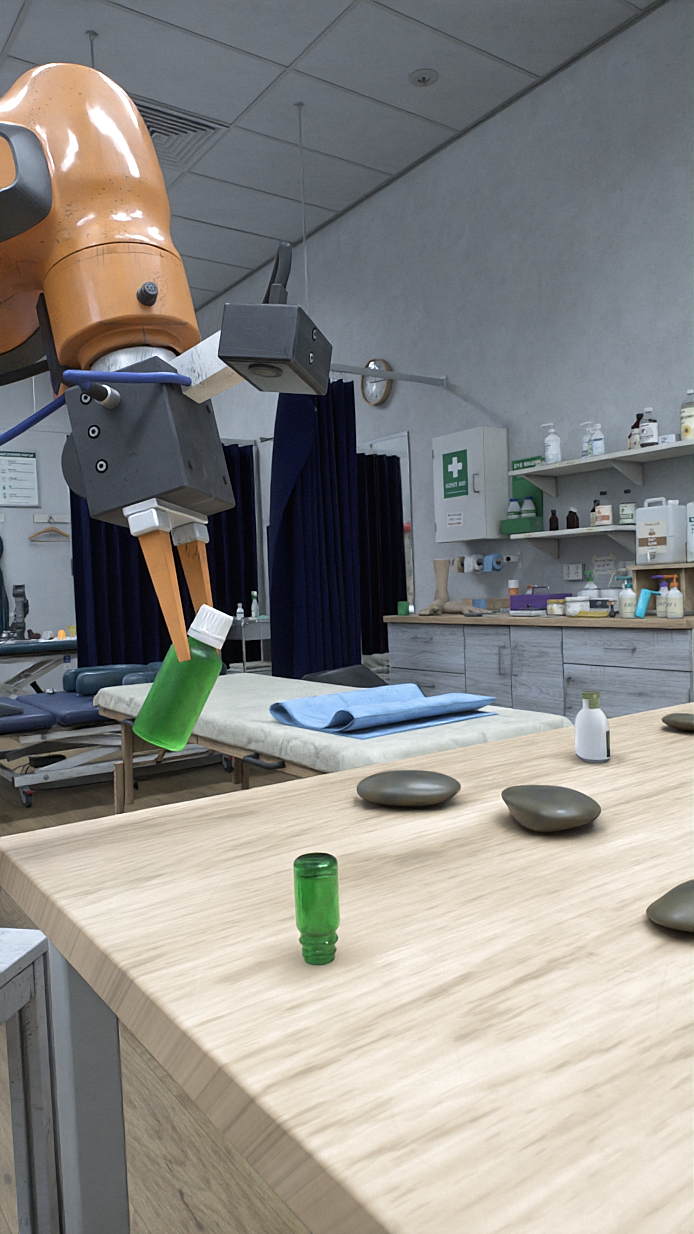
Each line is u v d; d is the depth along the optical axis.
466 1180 0.258
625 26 3.881
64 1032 0.619
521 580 4.605
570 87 4.156
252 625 6.371
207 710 2.698
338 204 5.626
